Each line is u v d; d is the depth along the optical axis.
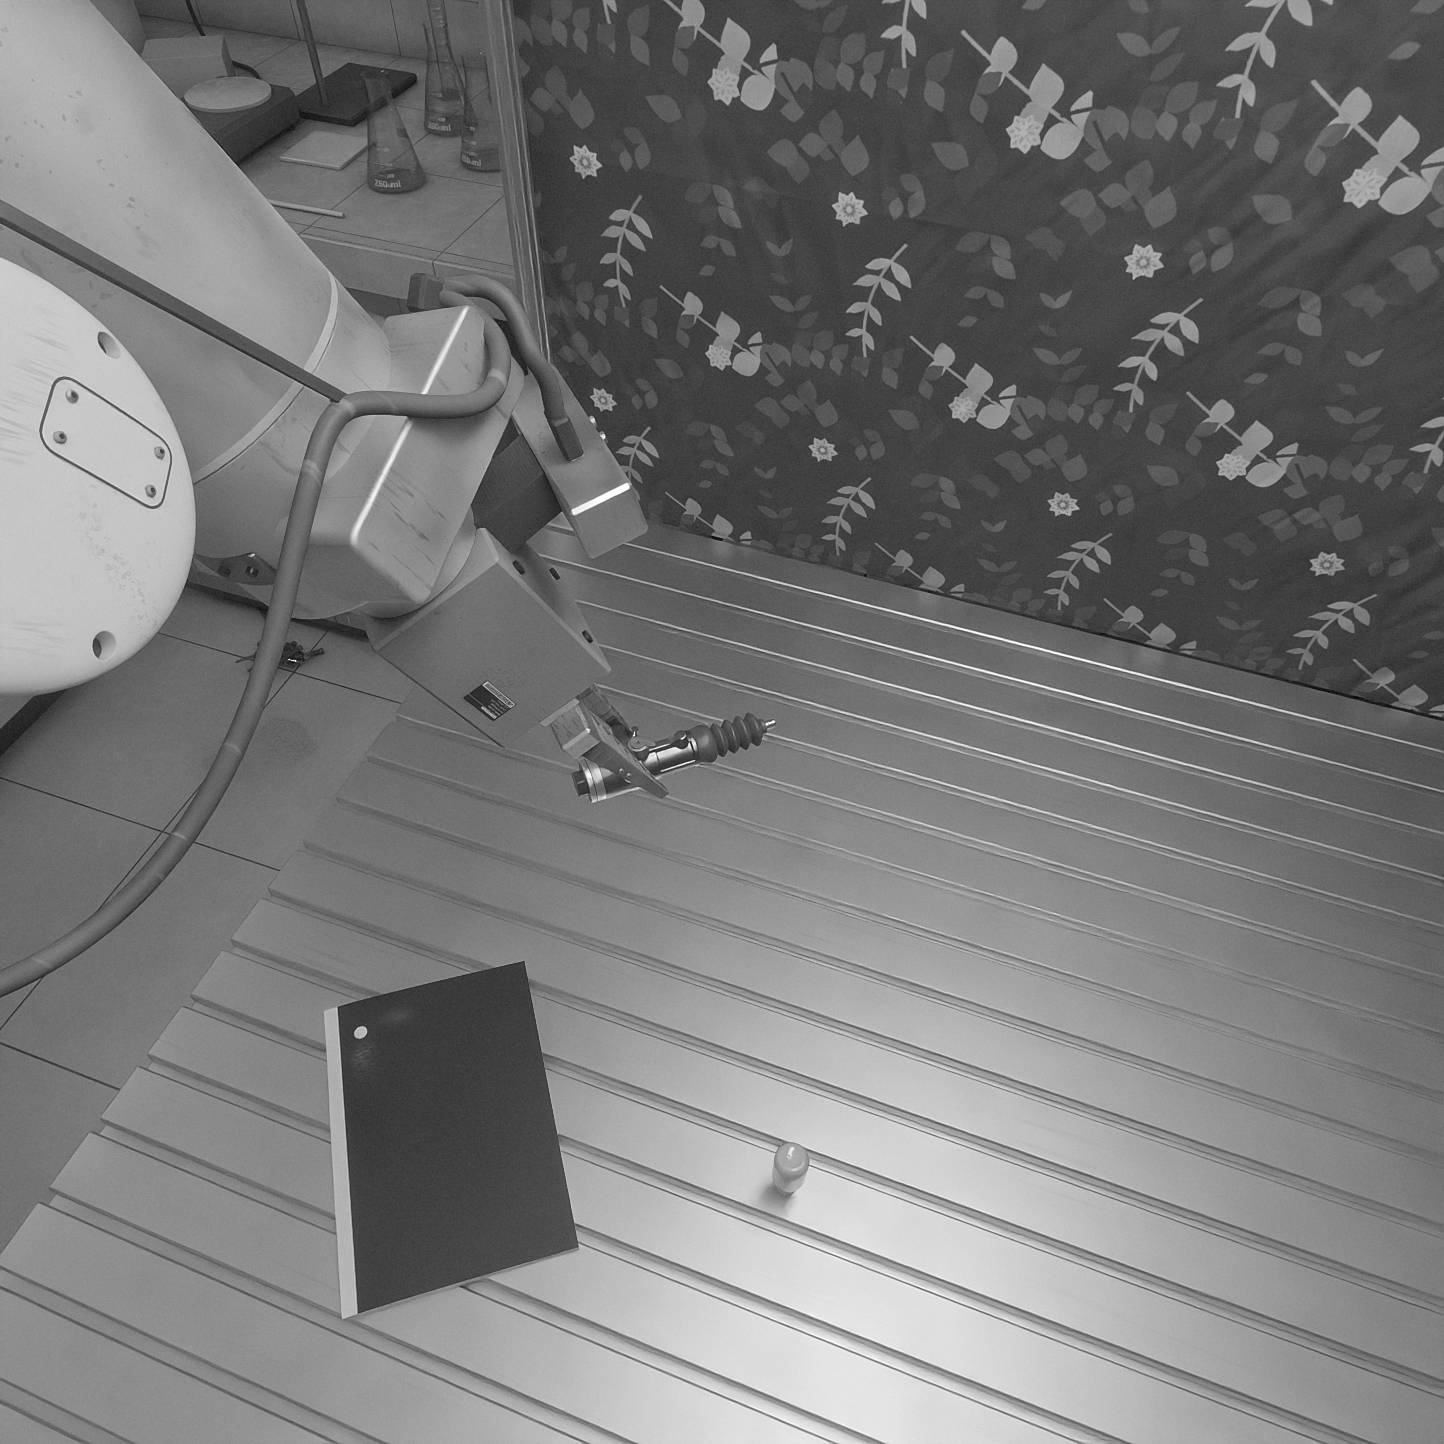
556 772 0.972
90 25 0.259
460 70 1.810
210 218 0.282
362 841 0.906
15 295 0.238
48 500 0.239
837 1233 0.715
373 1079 0.768
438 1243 0.698
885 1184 0.746
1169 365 0.865
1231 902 0.885
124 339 0.276
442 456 0.339
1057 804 0.946
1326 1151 0.756
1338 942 0.863
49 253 0.256
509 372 0.347
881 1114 0.779
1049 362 0.897
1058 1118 0.767
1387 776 0.974
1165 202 0.780
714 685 1.028
